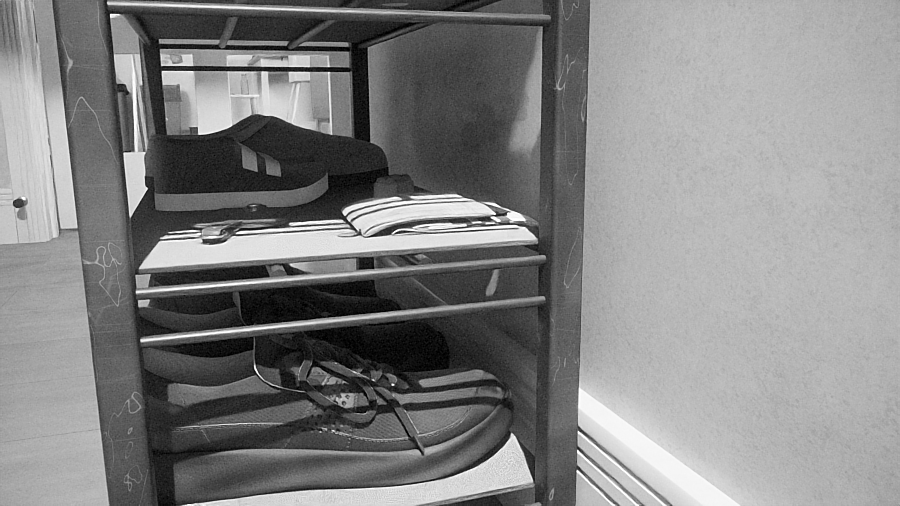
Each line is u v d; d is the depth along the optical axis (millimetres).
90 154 369
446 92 780
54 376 989
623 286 474
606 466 477
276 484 510
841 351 313
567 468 502
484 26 666
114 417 397
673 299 424
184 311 791
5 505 668
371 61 1096
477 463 553
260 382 504
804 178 325
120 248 382
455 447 530
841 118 304
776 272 346
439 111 807
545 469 501
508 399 575
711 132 382
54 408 883
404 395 543
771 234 347
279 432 510
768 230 349
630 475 451
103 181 373
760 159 350
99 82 364
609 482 474
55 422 844
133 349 394
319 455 512
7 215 1954
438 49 794
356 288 971
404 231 515
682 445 426
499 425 557
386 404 528
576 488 520
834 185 310
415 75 884
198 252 453
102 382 391
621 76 459
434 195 586
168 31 838
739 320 372
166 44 939
